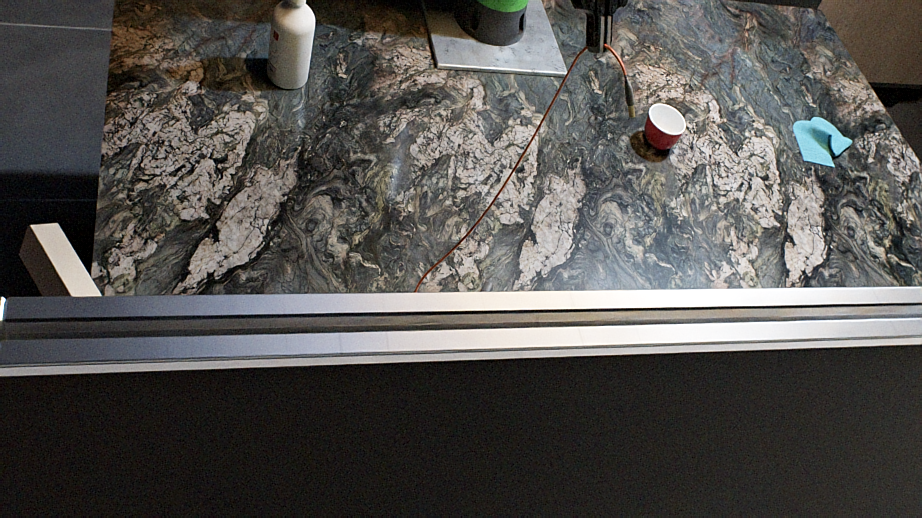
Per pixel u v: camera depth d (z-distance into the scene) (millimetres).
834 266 1611
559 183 1571
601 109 1728
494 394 540
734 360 570
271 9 1673
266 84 1546
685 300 579
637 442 621
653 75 1838
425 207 1459
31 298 467
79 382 452
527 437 585
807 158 1787
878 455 723
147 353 464
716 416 618
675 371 564
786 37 2056
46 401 457
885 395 649
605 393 566
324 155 1476
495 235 1458
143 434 495
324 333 497
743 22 2051
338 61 1629
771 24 2076
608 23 1042
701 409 607
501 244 1449
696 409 605
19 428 468
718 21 2028
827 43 2084
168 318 481
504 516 661
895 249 1682
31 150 2294
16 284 2049
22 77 2439
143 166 1370
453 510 637
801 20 2120
